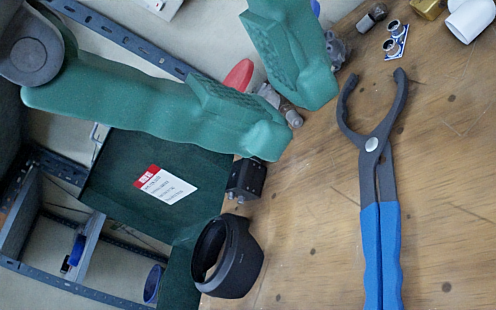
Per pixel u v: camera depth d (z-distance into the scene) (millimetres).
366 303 196
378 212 229
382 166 246
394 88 278
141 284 2128
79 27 537
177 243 1146
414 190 216
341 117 316
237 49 533
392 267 192
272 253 326
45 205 1816
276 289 294
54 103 78
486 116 186
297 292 269
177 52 562
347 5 420
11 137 835
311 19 101
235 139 117
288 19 97
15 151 948
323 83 110
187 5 470
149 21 508
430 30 265
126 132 690
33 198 1431
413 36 283
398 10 320
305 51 107
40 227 1852
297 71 110
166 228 1206
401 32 293
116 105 88
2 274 1607
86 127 860
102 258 2033
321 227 283
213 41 527
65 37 74
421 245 192
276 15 94
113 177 930
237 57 549
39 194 1550
